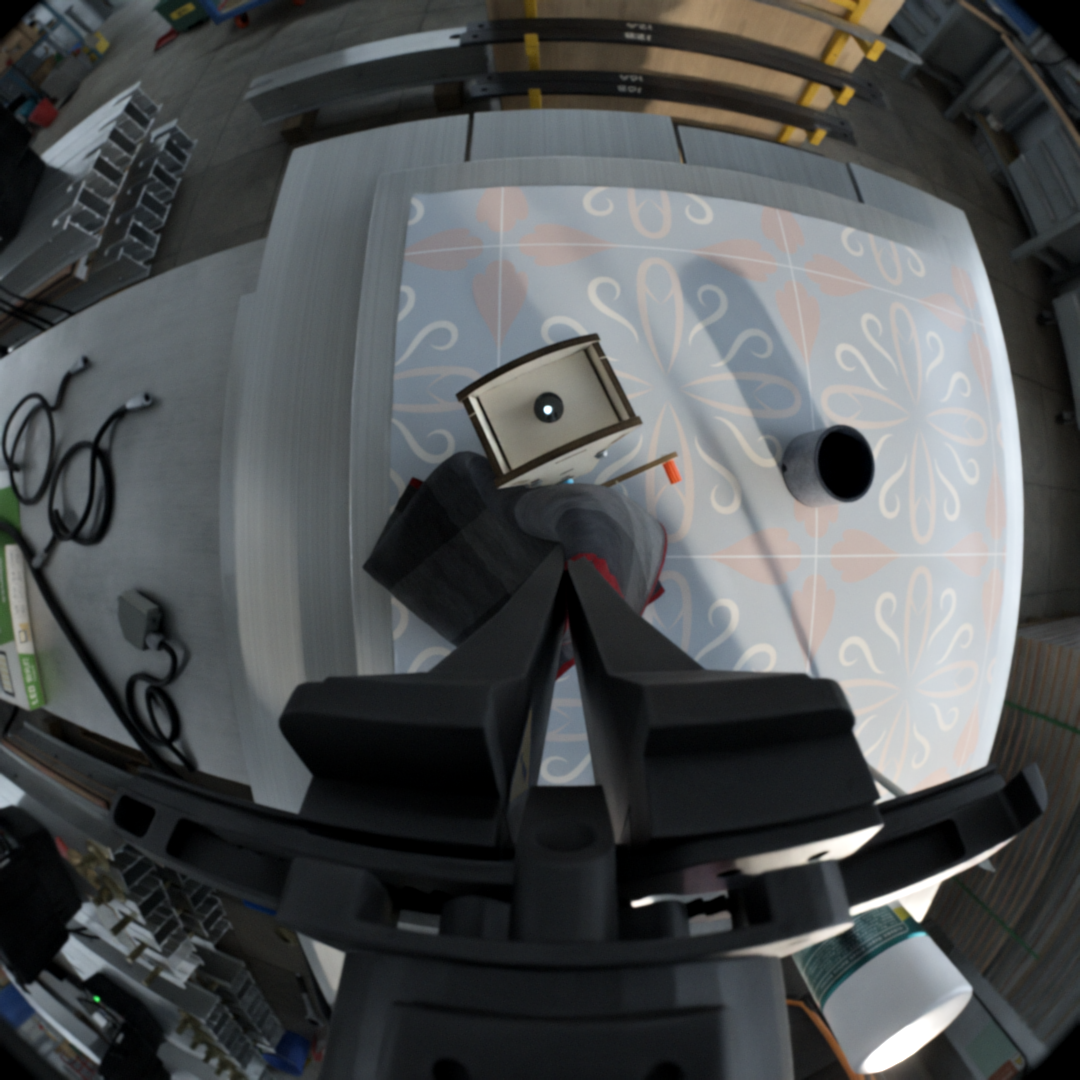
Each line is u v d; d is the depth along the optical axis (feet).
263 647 0.943
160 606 2.167
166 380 2.113
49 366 2.180
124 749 4.465
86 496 2.181
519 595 0.322
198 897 4.177
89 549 2.193
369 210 0.889
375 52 3.261
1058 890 1.619
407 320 0.812
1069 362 3.267
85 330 2.146
